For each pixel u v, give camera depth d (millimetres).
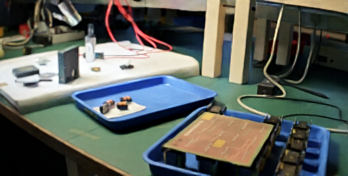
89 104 878
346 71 1589
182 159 602
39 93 830
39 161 1914
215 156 569
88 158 627
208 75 1247
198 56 1578
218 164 587
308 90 1191
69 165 771
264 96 1076
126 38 1927
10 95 790
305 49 2066
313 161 697
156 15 4912
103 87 941
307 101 1074
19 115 756
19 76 931
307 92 1084
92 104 880
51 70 1053
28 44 1656
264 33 1565
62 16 1026
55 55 1269
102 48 1450
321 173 592
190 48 1750
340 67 1538
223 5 1176
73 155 653
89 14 2724
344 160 716
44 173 1800
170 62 1276
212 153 578
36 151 2023
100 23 2555
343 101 1124
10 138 2101
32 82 867
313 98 1123
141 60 1273
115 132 742
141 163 629
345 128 894
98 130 741
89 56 1159
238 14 1135
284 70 1465
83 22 2496
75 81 959
